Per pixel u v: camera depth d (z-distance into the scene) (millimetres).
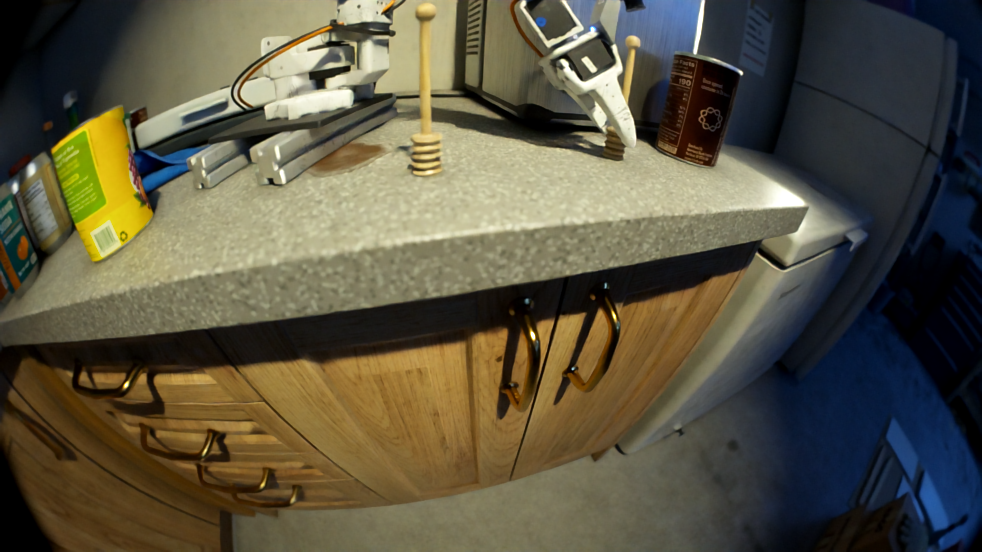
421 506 688
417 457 393
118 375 140
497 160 224
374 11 183
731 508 643
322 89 242
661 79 305
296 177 191
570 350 316
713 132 256
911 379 836
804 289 498
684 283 331
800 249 330
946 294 722
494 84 371
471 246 148
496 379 306
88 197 70
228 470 308
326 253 125
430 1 487
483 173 201
